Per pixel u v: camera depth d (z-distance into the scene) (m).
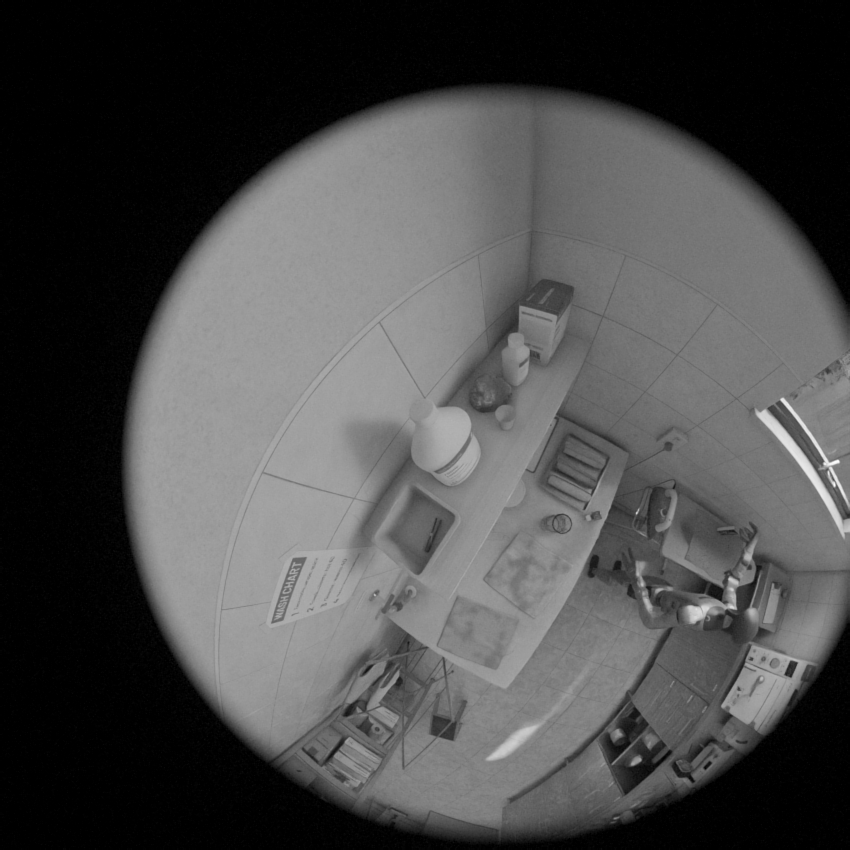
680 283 0.271
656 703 0.743
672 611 0.551
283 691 0.188
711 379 0.404
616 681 1.160
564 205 0.246
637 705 0.861
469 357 0.458
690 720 0.409
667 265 0.256
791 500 0.394
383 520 0.344
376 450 0.338
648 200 0.156
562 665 1.271
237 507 0.129
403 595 0.736
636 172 0.113
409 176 0.093
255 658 0.135
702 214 0.115
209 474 0.090
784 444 0.306
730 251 0.137
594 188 0.184
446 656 0.649
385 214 0.118
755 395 0.325
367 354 0.228
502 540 0.802
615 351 0.547
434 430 0.248
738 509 0.700
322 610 0.328
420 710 1.111
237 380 0.095
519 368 0.427
